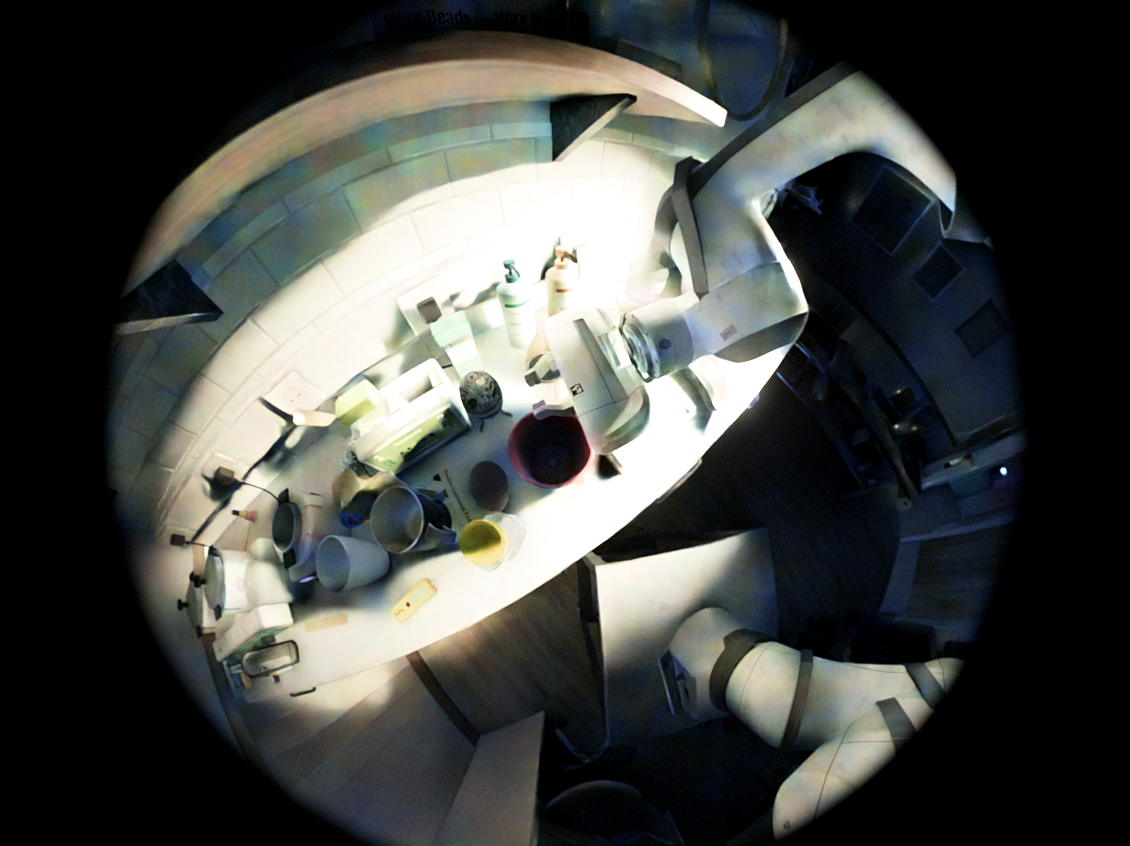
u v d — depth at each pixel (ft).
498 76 0.214
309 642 0.611
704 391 1.343
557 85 0.309
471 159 0.637
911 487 1.760
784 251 3.669
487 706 2.236
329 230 0.516
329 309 0.774
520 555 1.010
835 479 4.003
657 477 1.186
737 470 4.192
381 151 0.400
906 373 2.138
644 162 0.996
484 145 0.603
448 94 0.265
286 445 1.021
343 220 0.529
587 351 0.836
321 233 0.499
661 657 0.834
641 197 1.267
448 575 0.944
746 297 0.422
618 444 0.736
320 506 0.810
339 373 0.973
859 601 2.436
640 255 1.837
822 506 3.719
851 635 0.938
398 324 1.044
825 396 3.720
